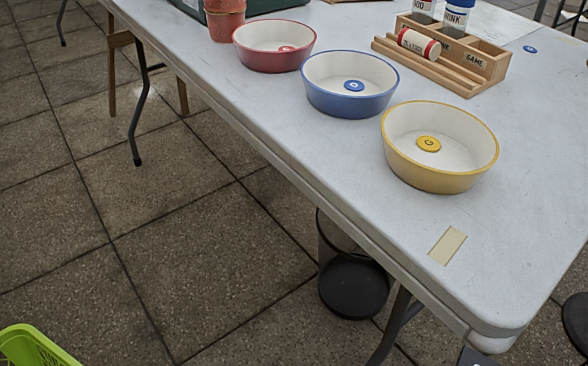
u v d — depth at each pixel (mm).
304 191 434
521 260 328
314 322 1088
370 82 541
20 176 1456
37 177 1457
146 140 1667
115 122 1759
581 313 1092
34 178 1452
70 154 1581
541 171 424
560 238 349
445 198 383
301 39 612
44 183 1435
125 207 1370
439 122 454
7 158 1533
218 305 1110
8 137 1640
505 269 321
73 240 1243
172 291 1133
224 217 1365
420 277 329
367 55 534
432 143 438
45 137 1652
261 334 1052
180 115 1823
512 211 374
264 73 556
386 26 725
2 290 1081
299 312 1109
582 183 412
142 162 1558
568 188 404
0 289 1082
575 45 747
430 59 573
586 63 673
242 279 1182
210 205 1403
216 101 540
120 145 1633
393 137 442
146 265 1194
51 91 1952
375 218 359
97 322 1036
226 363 984
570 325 1070
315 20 726
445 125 452
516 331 288
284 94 515
